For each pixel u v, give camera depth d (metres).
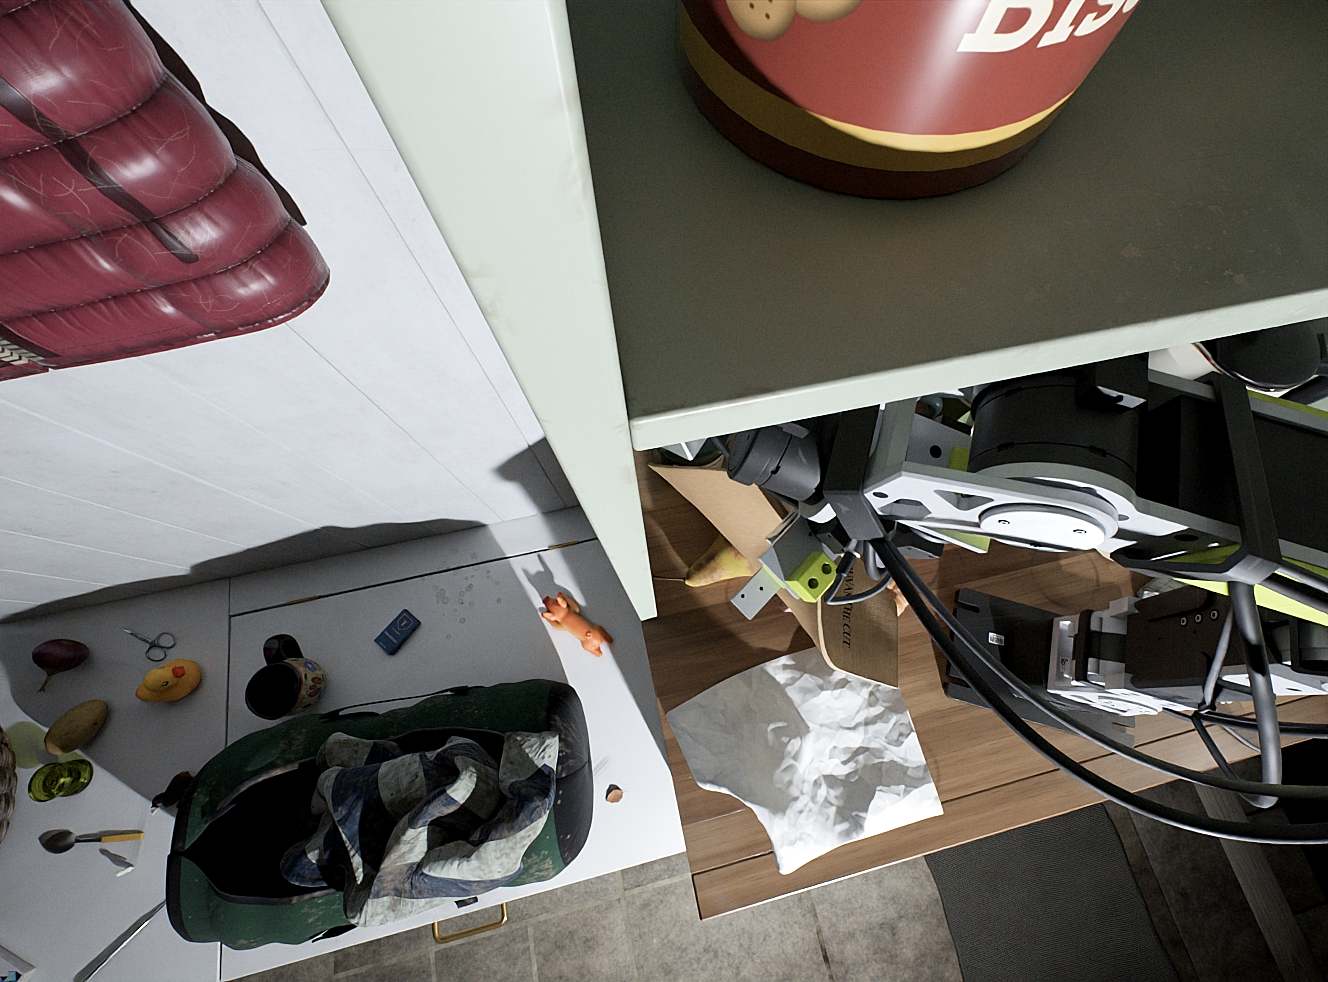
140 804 0.894
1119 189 0.160
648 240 0.147
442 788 0.661
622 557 0.268
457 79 0.050
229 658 0.975
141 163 0.249
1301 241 0.157
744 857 0.551
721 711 0.584
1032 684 0.563
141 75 0.236
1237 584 0.187
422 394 0.599
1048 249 0.152
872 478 0.230
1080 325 0.144
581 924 1.270
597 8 0.175
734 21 0.130
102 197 0.251
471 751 0.716
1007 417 0.211
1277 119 0.173
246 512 0.773
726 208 0.151
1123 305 0.147
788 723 0.579
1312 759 1.454
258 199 0.298
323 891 0.707
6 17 0.199
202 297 0.313
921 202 0.155
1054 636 0.556
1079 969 1.281
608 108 0.161
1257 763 1.451
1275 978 1.300
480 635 1.002
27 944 0.829
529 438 0.758
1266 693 0.206
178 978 0.825
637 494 0.181
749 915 1.291
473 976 1.230
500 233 0.068
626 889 1.296
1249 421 0.202
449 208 0.063
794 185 0.155
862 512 0.243
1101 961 1.288
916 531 0.274
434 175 0.059
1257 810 1.417
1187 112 0.172
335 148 0.331
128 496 0.658
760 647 0.617
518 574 1.040
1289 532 0.194
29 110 0.217
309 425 0.604
